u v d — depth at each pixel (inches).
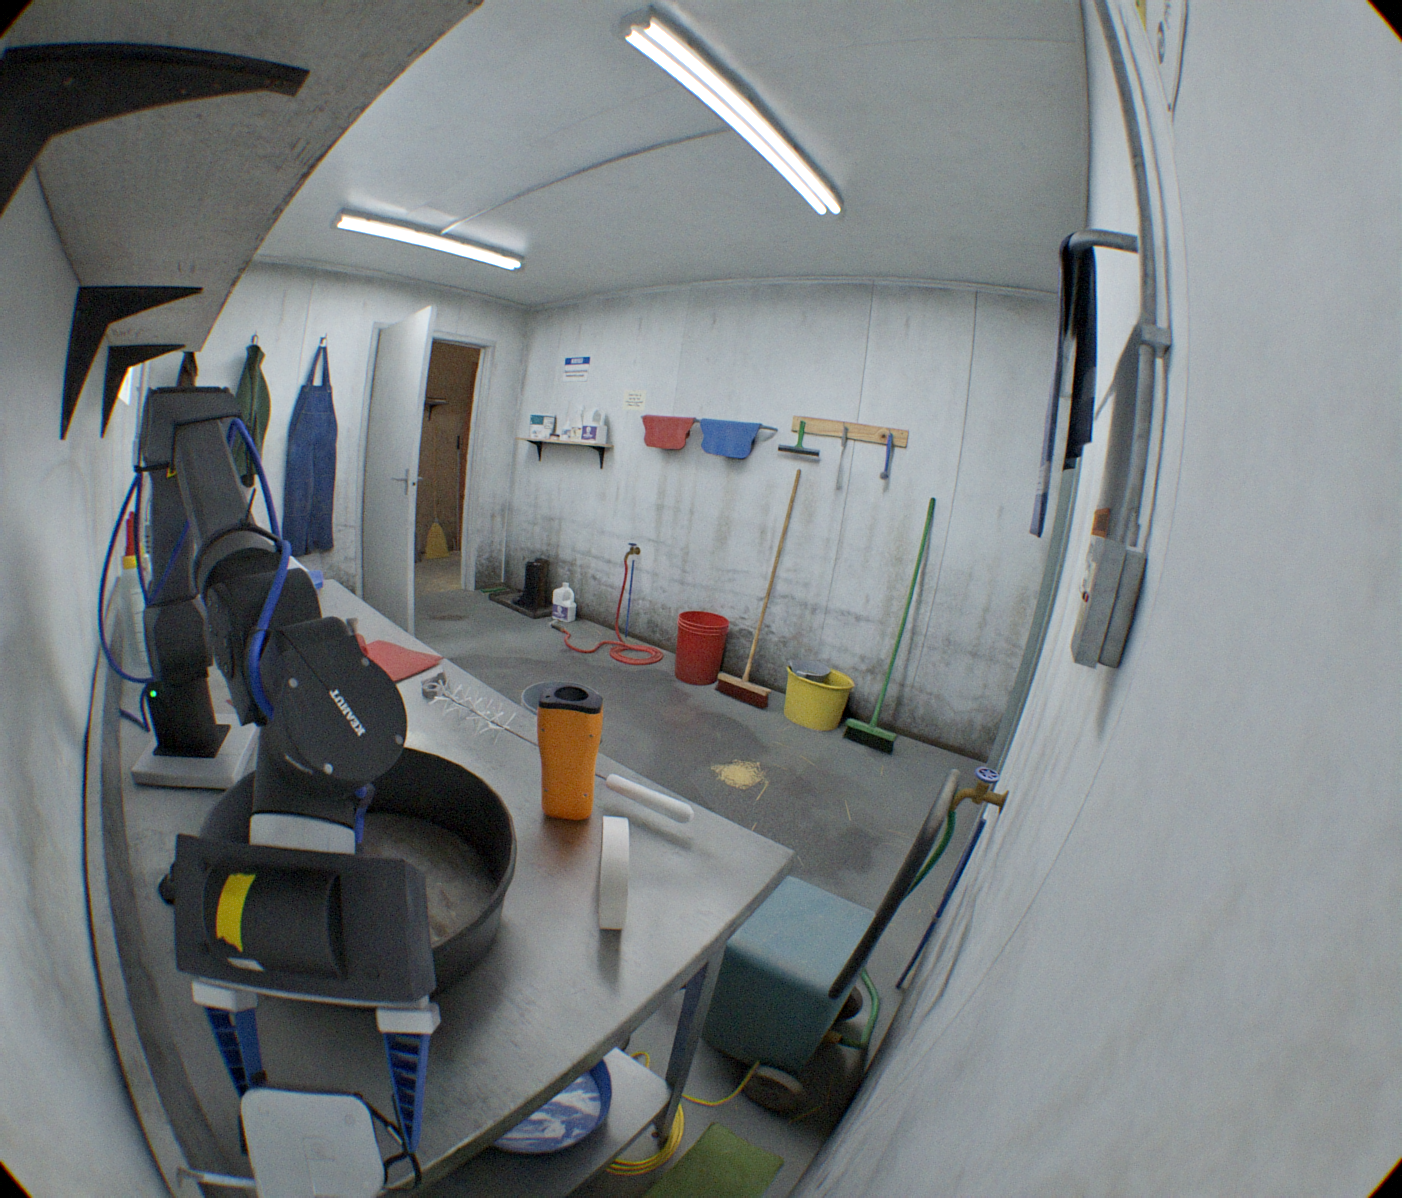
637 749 94.56
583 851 19.62
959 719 103.71
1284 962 2.28
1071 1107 4.64
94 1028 3.45
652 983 13.91
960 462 97.15
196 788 15.92
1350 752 2.55
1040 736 32.53
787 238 88.11
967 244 72.12
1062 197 47.63
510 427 168.11
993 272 79.83
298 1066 7.64
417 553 198.24
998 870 27.56
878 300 100.21
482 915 12.19
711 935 16.24
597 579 155.82
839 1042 36.23
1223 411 8.06
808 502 116.95
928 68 32.79
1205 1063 2.53
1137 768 10.30
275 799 7.46
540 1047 10.92
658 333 132.61
